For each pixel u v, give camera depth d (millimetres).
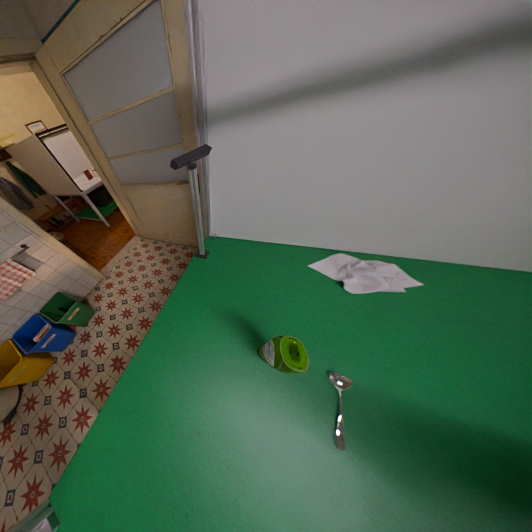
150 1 599
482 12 247
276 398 438
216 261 823
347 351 464
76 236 2947
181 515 355
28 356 1200
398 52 298
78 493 416
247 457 384
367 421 374
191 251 1863
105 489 409
